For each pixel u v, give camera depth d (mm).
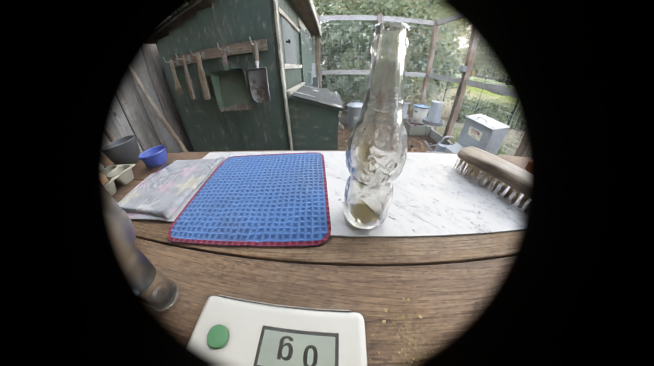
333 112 1067
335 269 160
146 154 353
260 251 178
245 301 121
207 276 153
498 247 157
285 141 1182
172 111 1154
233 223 205
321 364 84
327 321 106
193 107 1072
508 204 206
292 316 109
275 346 92
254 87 915
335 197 244
